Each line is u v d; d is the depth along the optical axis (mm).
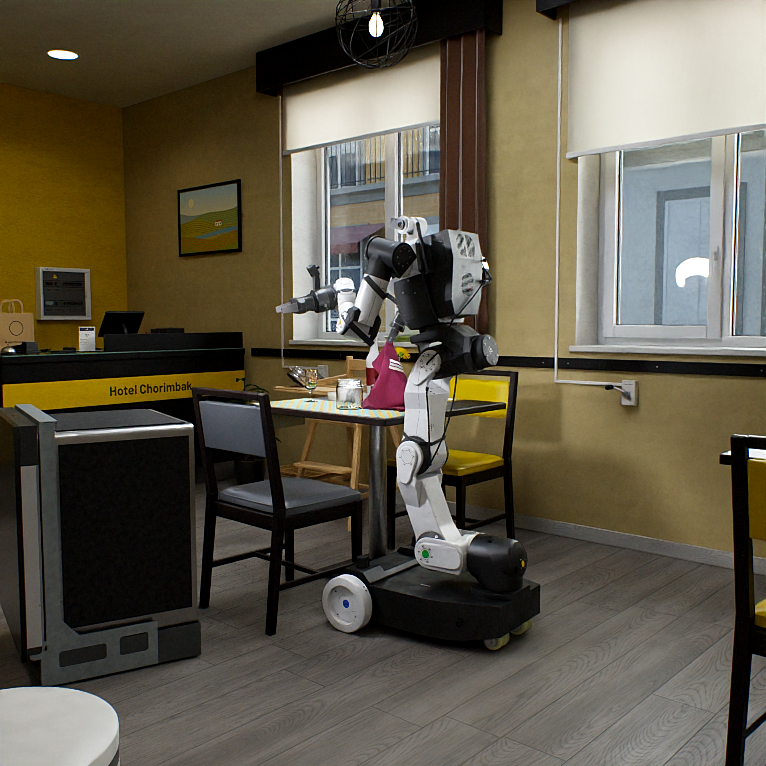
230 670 2634
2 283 6125
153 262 6607
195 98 6118
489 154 4429
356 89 5004
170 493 2667
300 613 3143
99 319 6719
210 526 3197
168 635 2680
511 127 4328
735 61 3538
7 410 2839
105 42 5178
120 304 6853
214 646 2828
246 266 5837
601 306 4290
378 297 2796
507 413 4008
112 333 5330
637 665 2662
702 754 2117
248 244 5809
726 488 3695
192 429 2698
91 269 6646
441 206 4546
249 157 5747
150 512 2638
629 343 4199
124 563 2607
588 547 4039
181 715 2335
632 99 3852
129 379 5162
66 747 996
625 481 4016
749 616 1856
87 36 5067
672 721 2291
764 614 1875
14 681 2558
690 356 3769
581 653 2759
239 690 2491
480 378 4552
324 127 5204
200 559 3857
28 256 6260
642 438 3945
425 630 2809
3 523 2755
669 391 3844
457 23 4316
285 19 4791
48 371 4774
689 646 2815
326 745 2168
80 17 4749
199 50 5337
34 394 4714
